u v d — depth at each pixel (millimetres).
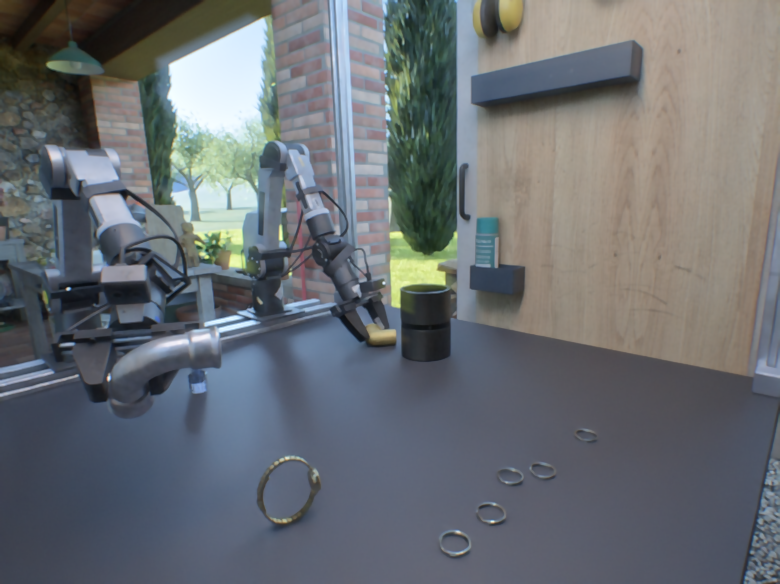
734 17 885
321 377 837
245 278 3529
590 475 525
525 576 389
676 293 1036
